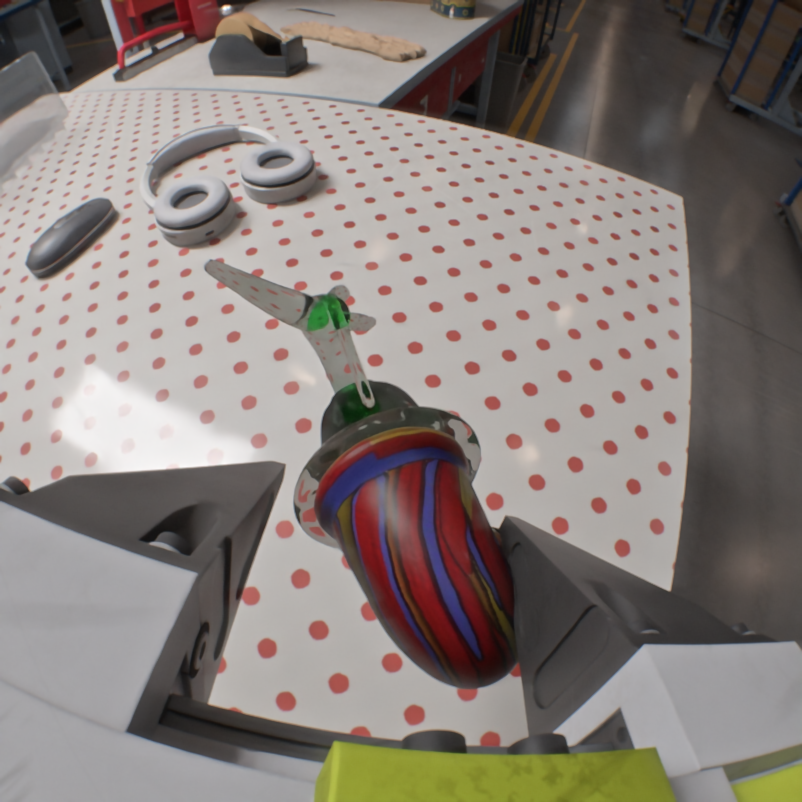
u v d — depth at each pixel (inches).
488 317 12.48
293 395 10.94
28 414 10.26
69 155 17.82
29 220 14.93
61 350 11.40
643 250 14.63
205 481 3.13
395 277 13.12
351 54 30.92
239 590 3.14
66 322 11.95
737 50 101.79
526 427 10.76
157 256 13.46
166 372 11.13
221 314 12.19
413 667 7.98
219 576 2.39
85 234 13.43
